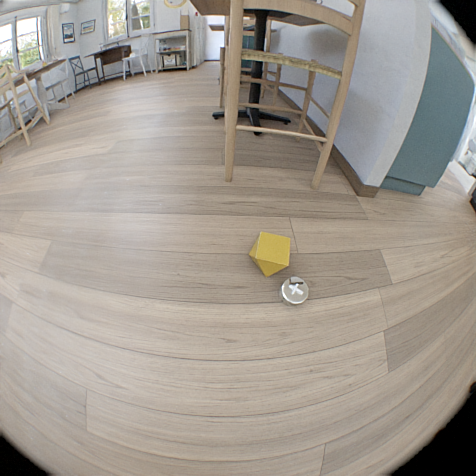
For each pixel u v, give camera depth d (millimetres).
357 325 364
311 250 519
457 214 663
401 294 397
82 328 348
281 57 394
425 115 376
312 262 493
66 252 486
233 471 137
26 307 340
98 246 509
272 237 476
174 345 355
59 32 1500
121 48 2319
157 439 195
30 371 215
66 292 403
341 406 228
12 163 949
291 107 1387
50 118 1659
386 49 311
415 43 167
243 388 294
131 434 191
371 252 507
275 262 432
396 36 226
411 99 333
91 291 417
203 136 946
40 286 397
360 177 668
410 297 383
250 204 632
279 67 1006
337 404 235
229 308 416
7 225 534
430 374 171
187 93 1590
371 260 488
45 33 1183
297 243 535
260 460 158
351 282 446
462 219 631
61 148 966
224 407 264
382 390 220
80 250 495
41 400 168
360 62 489
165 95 1573
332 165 824
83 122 1261
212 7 591
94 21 1902
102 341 338
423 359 226
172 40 2643
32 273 418
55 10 919
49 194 664
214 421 240
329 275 465
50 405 171
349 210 629
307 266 486
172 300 424
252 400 274
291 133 560
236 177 723
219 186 687
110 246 512
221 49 937
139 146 888
